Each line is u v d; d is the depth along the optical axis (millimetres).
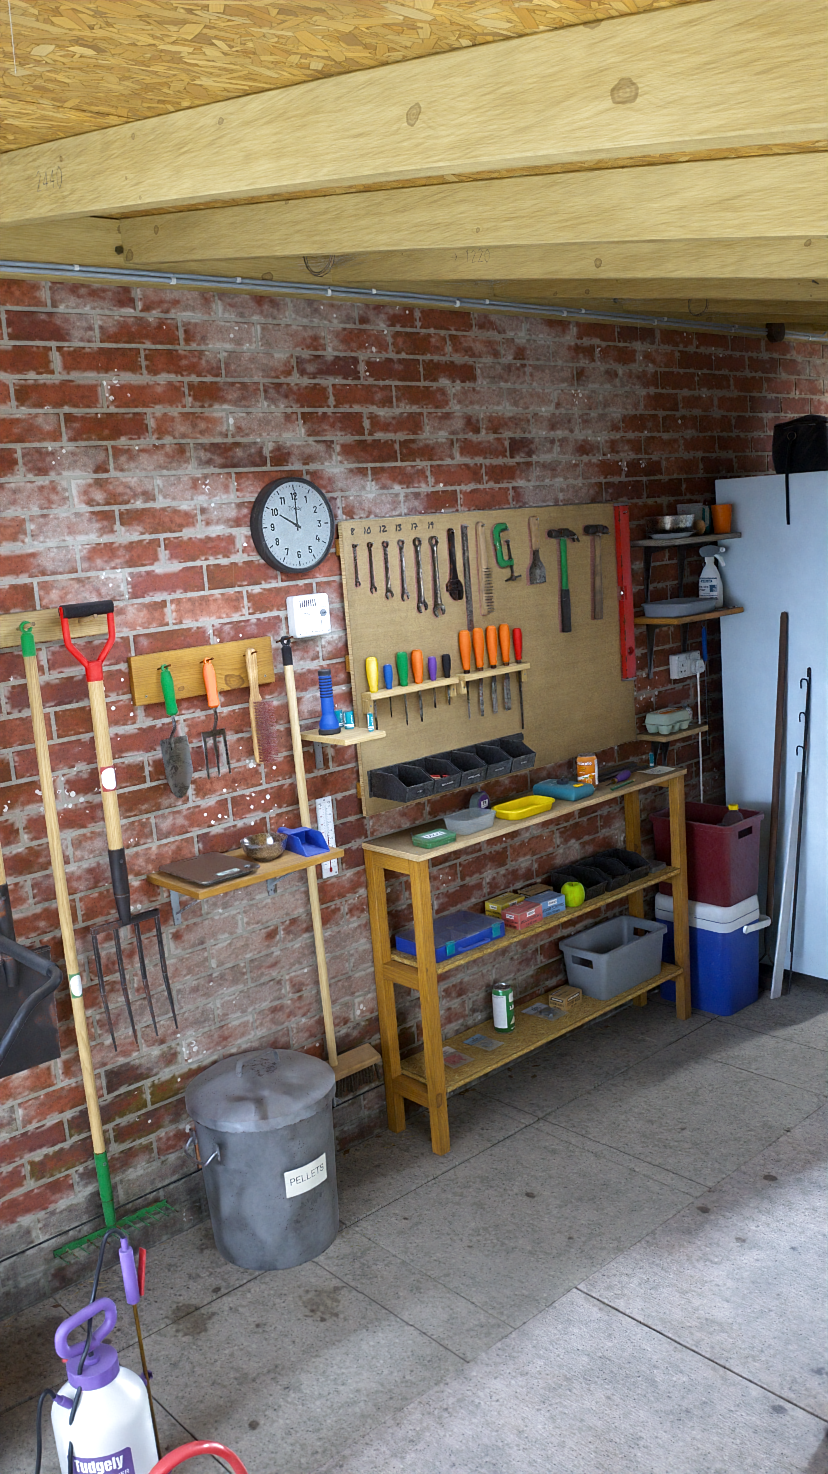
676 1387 2374
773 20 822
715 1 852
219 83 1236
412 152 1111
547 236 1768
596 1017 4160
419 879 3207
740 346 4409
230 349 2950
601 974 3827
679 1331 2543
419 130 1099
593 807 4047
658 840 4201
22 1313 2768
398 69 1104
